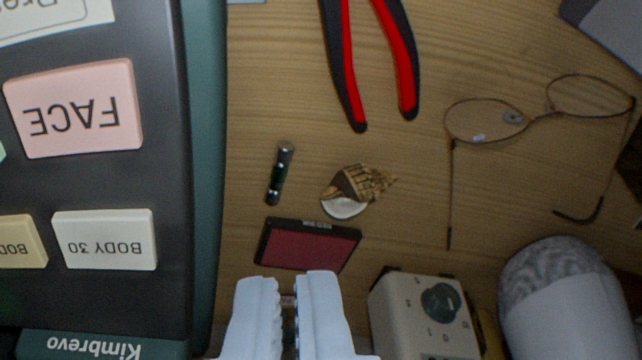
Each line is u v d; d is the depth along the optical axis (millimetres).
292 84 169
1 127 124
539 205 149
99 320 222
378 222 237
